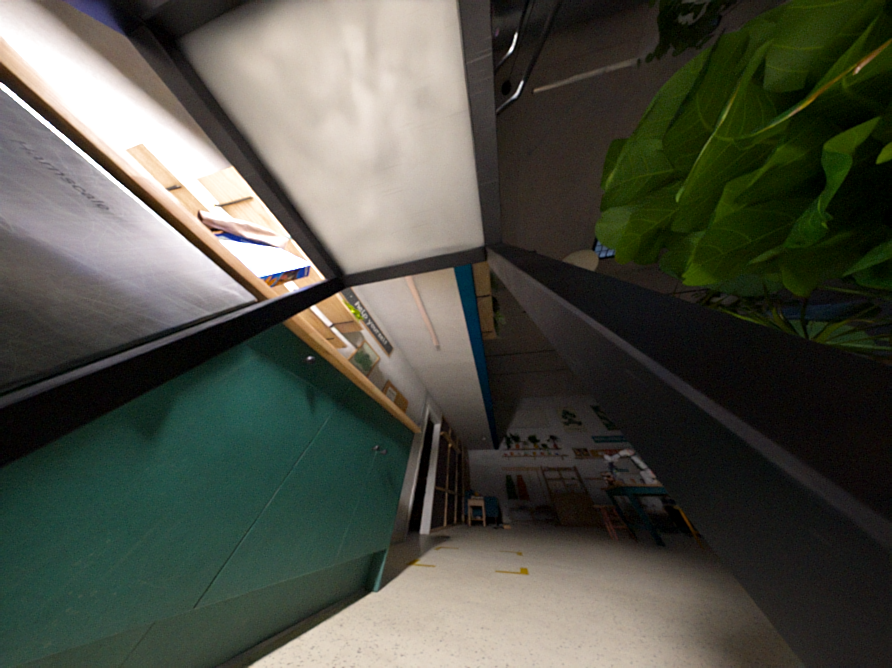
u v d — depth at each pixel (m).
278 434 0.537
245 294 0.481
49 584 0.248
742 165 0.536
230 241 0.597
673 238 0.870
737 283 1.261
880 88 0.359
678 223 0.674
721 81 0.555
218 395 0.431
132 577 0.301
